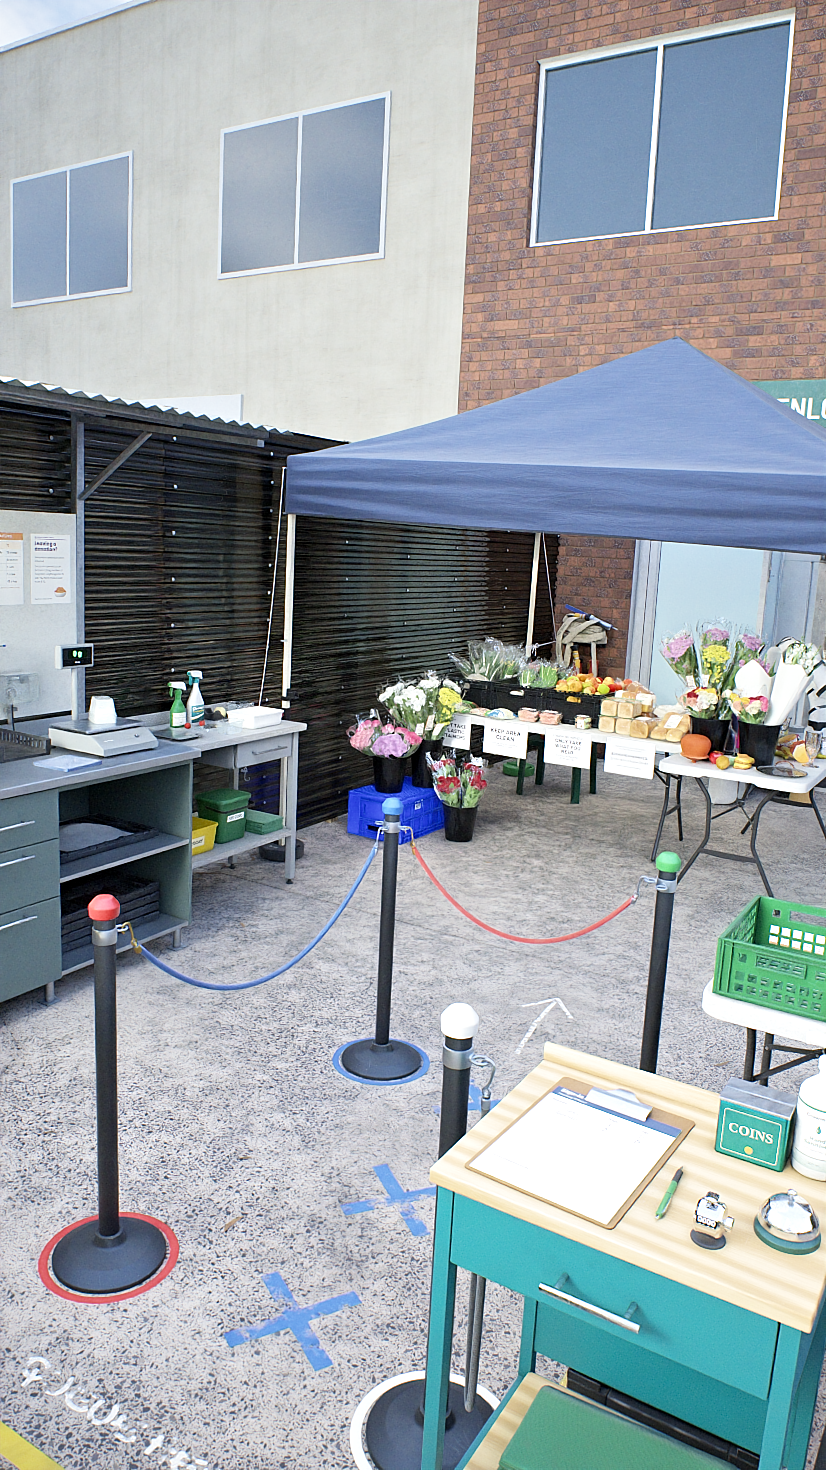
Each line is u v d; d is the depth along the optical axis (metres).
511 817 6.965
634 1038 3.828
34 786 3.599
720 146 8.050
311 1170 2.922
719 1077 3.560
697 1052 3.738
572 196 8.737
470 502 4.799
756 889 5.658
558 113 8.705
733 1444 1.857
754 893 5.587
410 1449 1.968
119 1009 3.862
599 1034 3.849
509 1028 3.866
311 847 6.059
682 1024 3.961
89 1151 2.954
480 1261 1.412
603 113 8.503
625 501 4.383
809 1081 1.447
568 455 4.782
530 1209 1.349
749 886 5.706
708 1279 1.227
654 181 8.348
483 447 5.105
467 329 9.289
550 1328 1.795
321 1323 2.336
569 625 8.836
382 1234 2.659
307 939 4.646
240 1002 3.976
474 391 9.339
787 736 5.719
